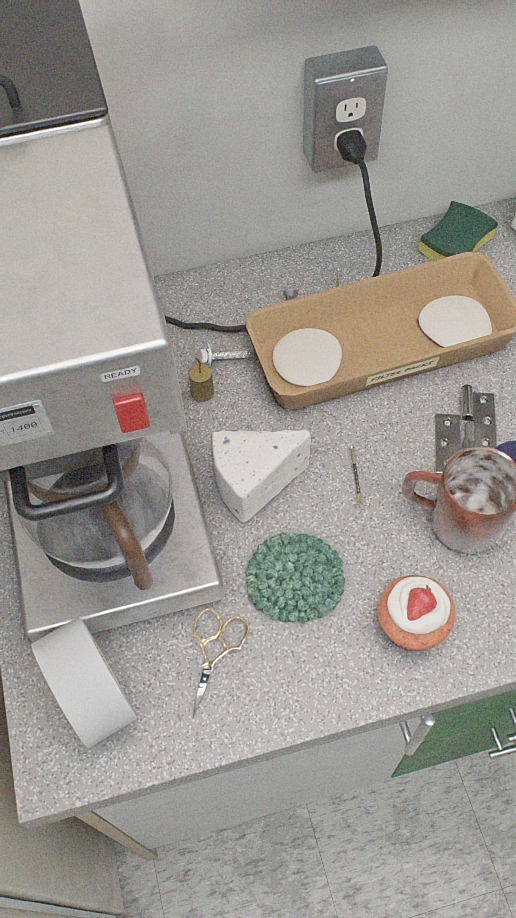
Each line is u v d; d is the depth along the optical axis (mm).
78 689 736
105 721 750
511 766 1655
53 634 776
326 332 1035
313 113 920
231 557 909
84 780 799
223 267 1116
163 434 930
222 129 952
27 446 567
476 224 1106
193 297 1092
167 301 1089
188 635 867
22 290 540
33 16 671
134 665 853
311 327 1056
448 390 1009
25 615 830
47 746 815
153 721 824
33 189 585
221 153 980
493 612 871
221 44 864
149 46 845
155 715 827
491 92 1009
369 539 915
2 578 903
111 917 1445
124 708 754
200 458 971
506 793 1631
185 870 1578
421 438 977
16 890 908
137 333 520
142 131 927
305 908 1542
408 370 998
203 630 869
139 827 1231
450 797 1630
